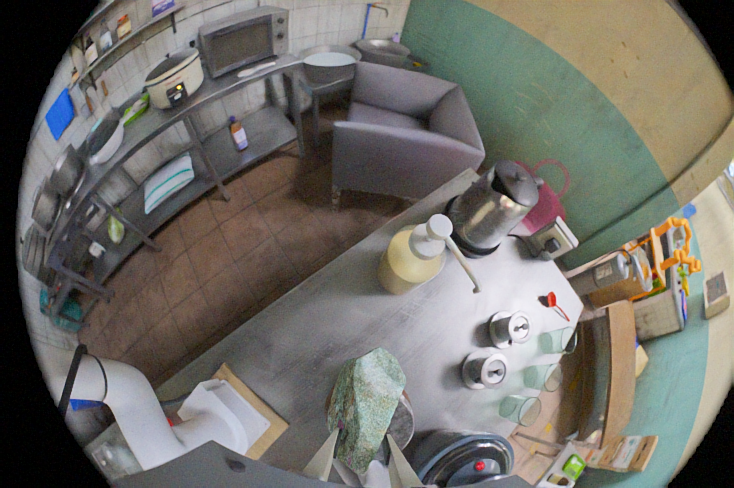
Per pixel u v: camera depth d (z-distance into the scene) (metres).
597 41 0.622
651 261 1.989
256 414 0.309
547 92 1.159
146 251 1.055
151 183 0.946
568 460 0.578
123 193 0.909
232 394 0.303
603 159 1.082
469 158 0.983
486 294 0.527
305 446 0.311
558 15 0.696
